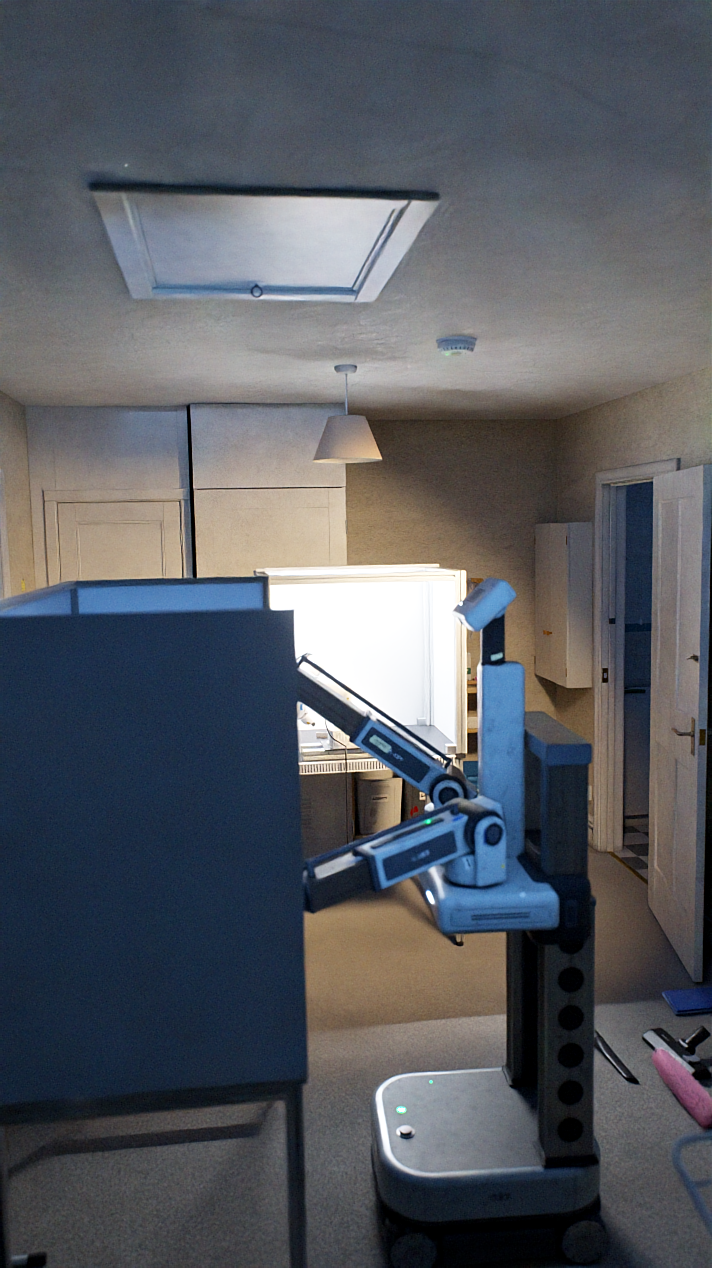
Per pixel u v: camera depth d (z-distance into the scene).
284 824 1.735
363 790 5.613
